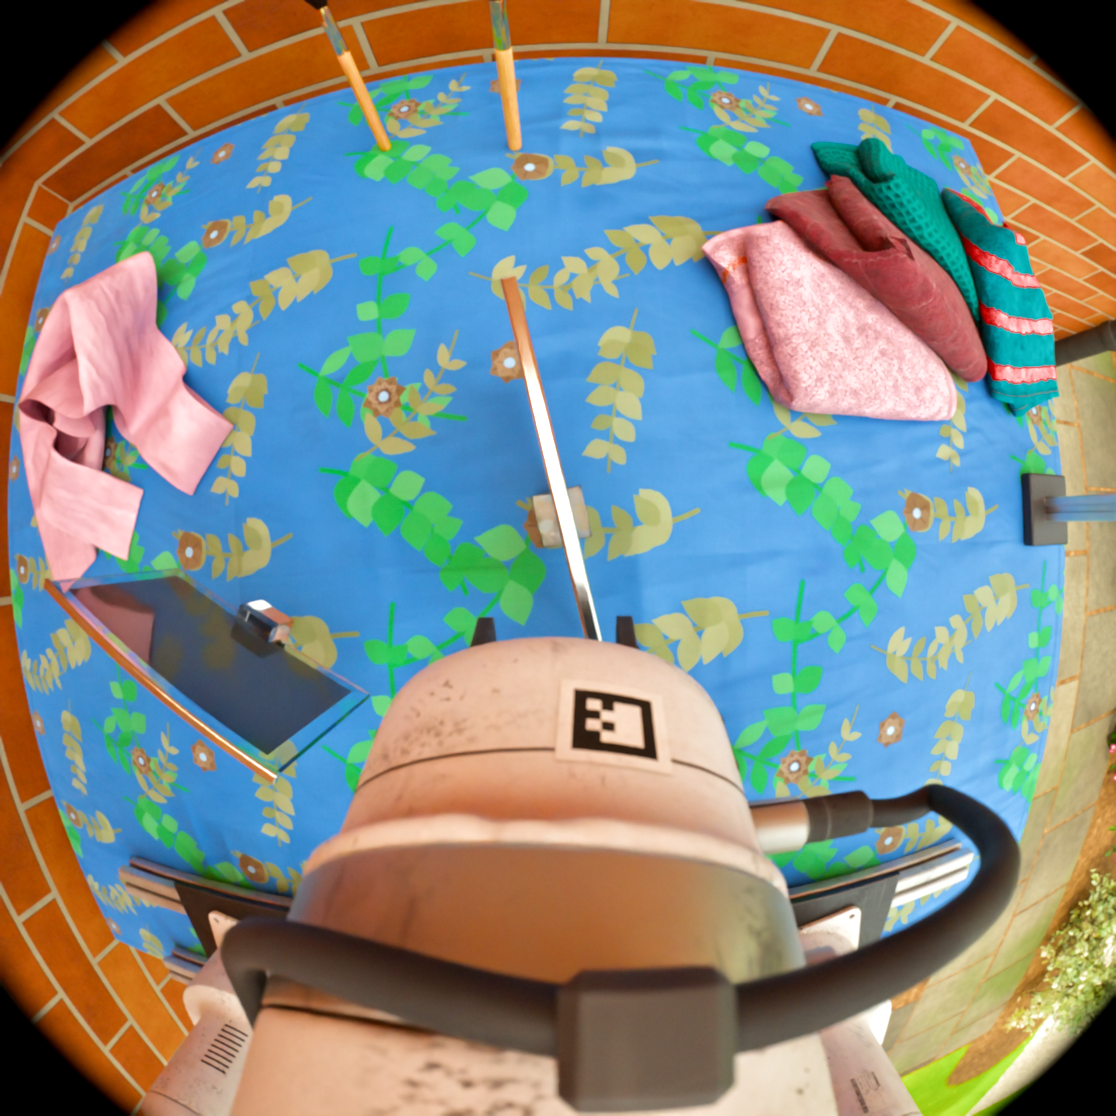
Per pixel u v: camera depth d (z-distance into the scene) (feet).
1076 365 3.712
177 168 0.936
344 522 1.001
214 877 1.058
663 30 0.956
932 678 1.021
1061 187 1.086
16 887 0.786
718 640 1.015
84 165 0.892
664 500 0.999
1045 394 0.952
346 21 0.795
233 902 0.937
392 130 0.942
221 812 1.044
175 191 0.943
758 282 0.842
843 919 0.919
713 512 1.000
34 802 1.023
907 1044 4.293
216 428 0.949
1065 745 3.976
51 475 0.838
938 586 1.008
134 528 1.002
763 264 0.817
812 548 1.004
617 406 0.988
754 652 1.016
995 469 0.991
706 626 1.013
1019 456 0.988
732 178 0.952
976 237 0.776
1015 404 0.942
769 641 1.015
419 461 0.994
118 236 0.948
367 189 0.954
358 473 0.996
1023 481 0.980
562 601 1.010
